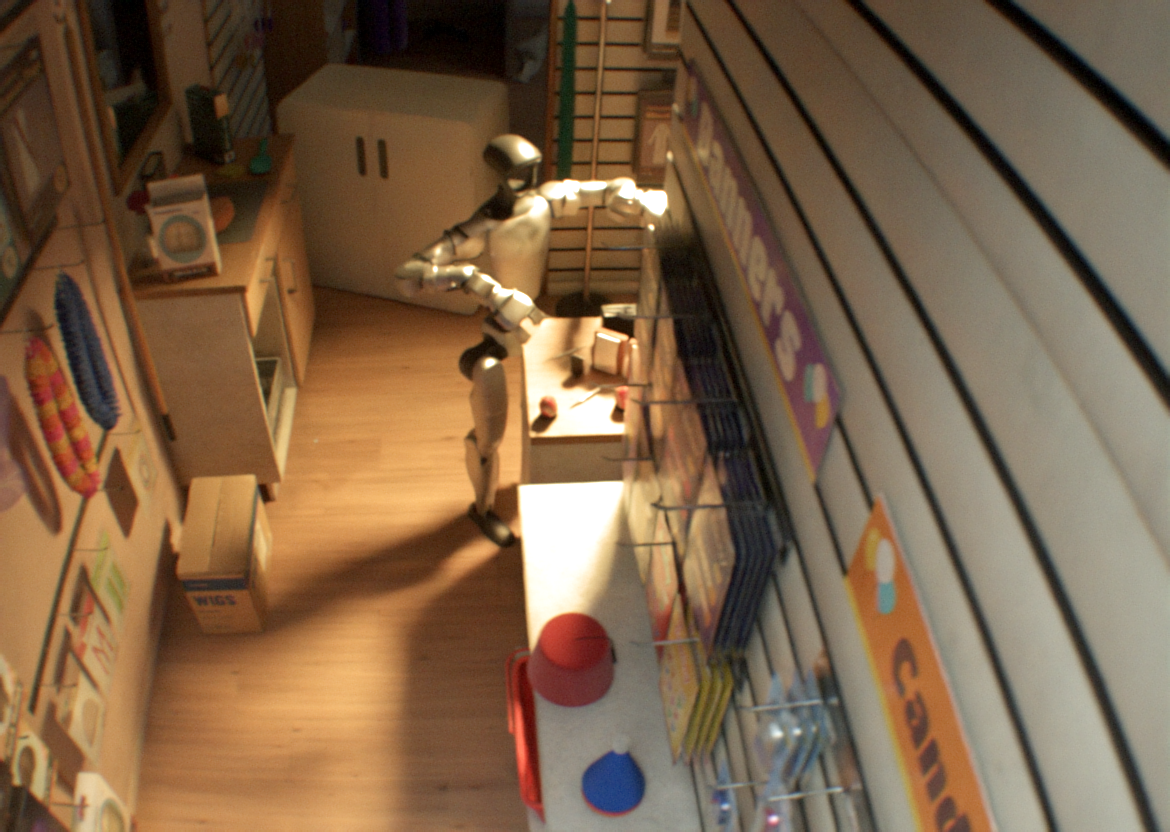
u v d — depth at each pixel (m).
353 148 3.454
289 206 3.144
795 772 1.014
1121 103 0.466
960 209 0.658
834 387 0.928
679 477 1.371
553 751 1.688
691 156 1.536
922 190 0.718
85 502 2.163
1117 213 0.467
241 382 2.747
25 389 1.840
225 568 2.550
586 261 3.757
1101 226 0.485
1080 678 0.514
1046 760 0.546
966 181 0.644
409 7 6.196
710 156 1.382
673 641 1.372
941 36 0.654
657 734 1.724
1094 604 0.504
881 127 0.786
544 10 6.325
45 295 1.944
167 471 2.857
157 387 2.535
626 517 2.098
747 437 1.269
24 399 1.835
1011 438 0.605
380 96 3.413
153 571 2.659
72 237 2.093
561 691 1.731
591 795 1.582
